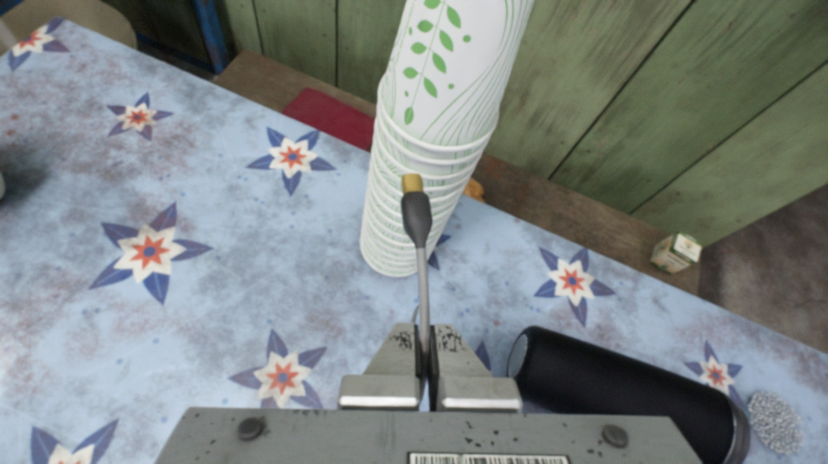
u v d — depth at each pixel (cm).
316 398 39.2
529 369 37.1
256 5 94.5
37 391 35.9
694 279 89.6
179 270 42.3
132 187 45.4
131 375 37.6
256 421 10.6
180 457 9.8
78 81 50.1
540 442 10.6
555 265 49.6
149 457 35.2
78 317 39.0
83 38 53.0
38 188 43.7
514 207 90.2
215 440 10.3
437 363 14.5
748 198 86.3
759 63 65.2
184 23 108.5
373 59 94.4
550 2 69.9
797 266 151.3
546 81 82.2
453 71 21.1
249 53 97.1
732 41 64.2
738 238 152.6
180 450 10.0
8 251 40.5
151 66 52.8
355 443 10.4
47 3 98.2
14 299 38.8
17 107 47.3
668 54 69.3
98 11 99.5
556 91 83.2
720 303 139.1
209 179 47.2
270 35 100.4
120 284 40.8
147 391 37.3
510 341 44.6
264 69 95.8
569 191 94.6
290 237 45.8
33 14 98.2
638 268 88.5
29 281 39.6
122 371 37.6
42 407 35.5
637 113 80.1
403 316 44.0
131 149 47.3
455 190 31.9
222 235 44.6
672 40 67.3
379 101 26.4
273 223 46.2
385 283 45.2
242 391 38.5
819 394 47.8
